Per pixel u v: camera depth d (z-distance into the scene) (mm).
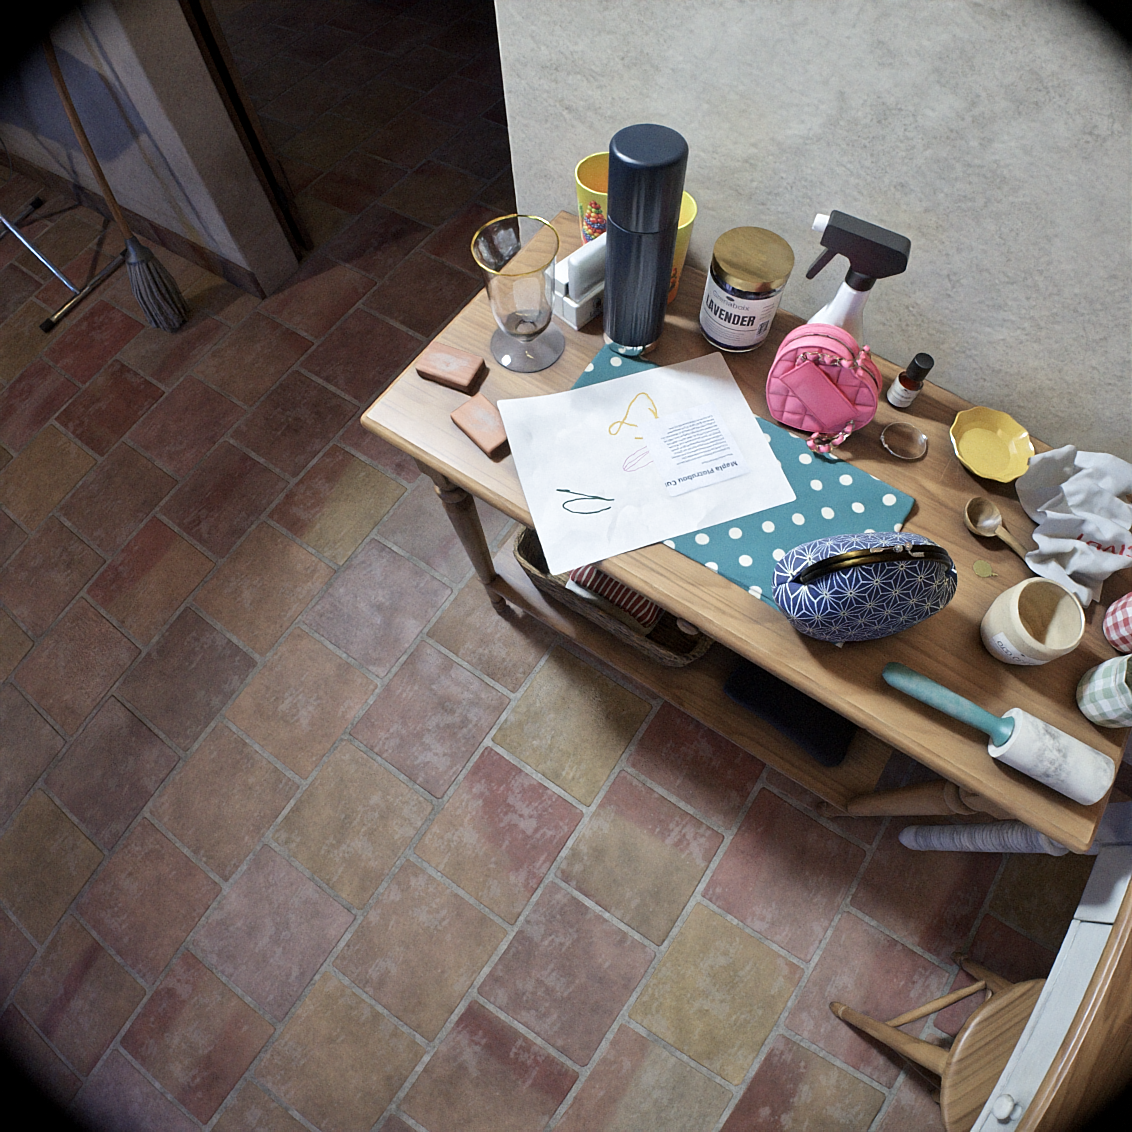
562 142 818
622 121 743
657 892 1244
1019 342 682
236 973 1187
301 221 1801
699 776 1327
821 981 1175
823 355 648
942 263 663
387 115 2165
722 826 1290
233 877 1258
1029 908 1210
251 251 1702
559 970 1193
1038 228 572
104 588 1498
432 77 2253
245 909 1233
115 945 1199
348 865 1268
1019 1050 609
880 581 537
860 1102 1089
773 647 649
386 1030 1152
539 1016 1162
